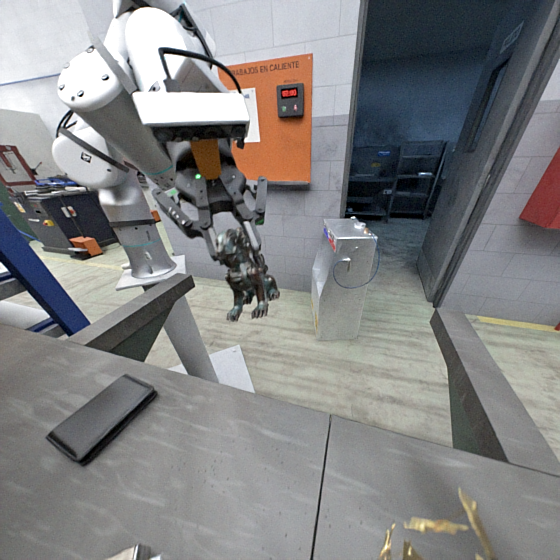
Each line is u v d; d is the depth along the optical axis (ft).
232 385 4.169
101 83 0.830
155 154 1.100
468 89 12.229
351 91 4.124
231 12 4.000
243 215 0.765
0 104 21.321
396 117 13.730
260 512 0.714
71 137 1.595
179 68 0.698
